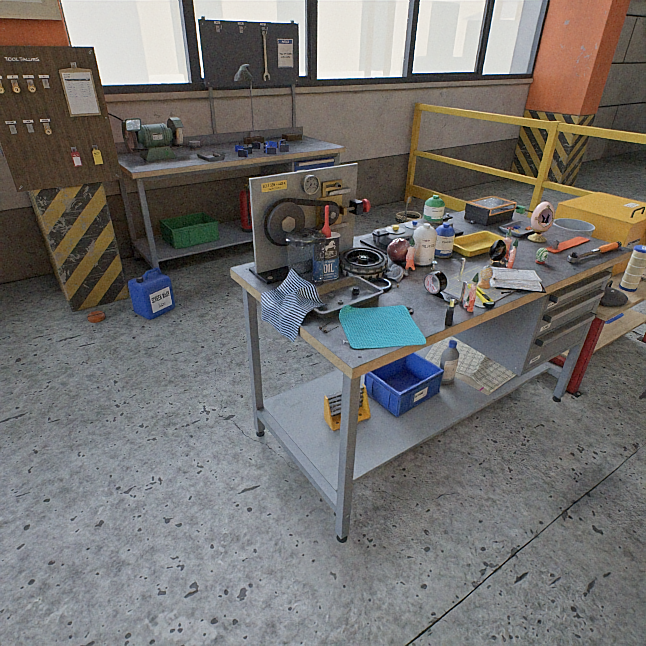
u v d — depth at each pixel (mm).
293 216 1619
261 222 1615
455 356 2199
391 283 1651
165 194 3960
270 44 3822
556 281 1709
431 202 2030
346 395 1364
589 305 2079
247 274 1725
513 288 1635
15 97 2489
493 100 5753
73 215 2925
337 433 1989
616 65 6932
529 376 2353
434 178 5773
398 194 5540
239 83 3819
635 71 7302
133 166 3199
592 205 2699
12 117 2520
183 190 4034
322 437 1968
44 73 2514
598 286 2040
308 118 4412
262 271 1711
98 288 3221
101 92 2702
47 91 2556
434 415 2095
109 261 3181
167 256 3612
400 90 4878
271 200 1599
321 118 4491
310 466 1831
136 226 3941
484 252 1929
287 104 4227
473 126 5756
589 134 3657
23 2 2318
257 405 2102
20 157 2620
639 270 2375
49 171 2730
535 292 1643
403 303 1547
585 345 2368
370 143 4964
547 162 3995
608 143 7819
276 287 1636
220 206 4299
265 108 4126
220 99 3869
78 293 3158
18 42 2411
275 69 3938
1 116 2491
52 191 2800
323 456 1877
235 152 3659
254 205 1570
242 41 3687
